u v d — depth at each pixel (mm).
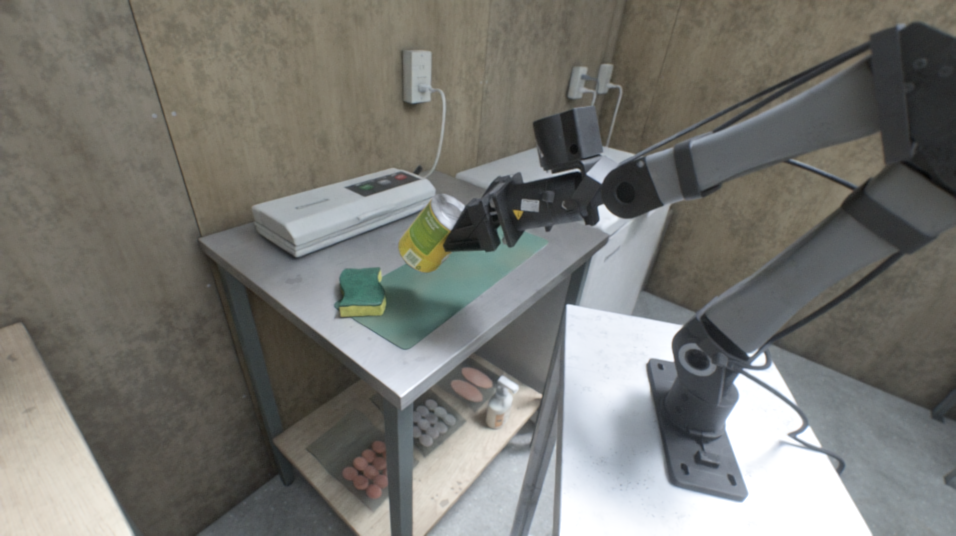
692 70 1829
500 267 828
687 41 1800
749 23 1651
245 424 1126
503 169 1350
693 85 1847
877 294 1719
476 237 567
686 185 391
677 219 2106
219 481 1133
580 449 463
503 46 1348
